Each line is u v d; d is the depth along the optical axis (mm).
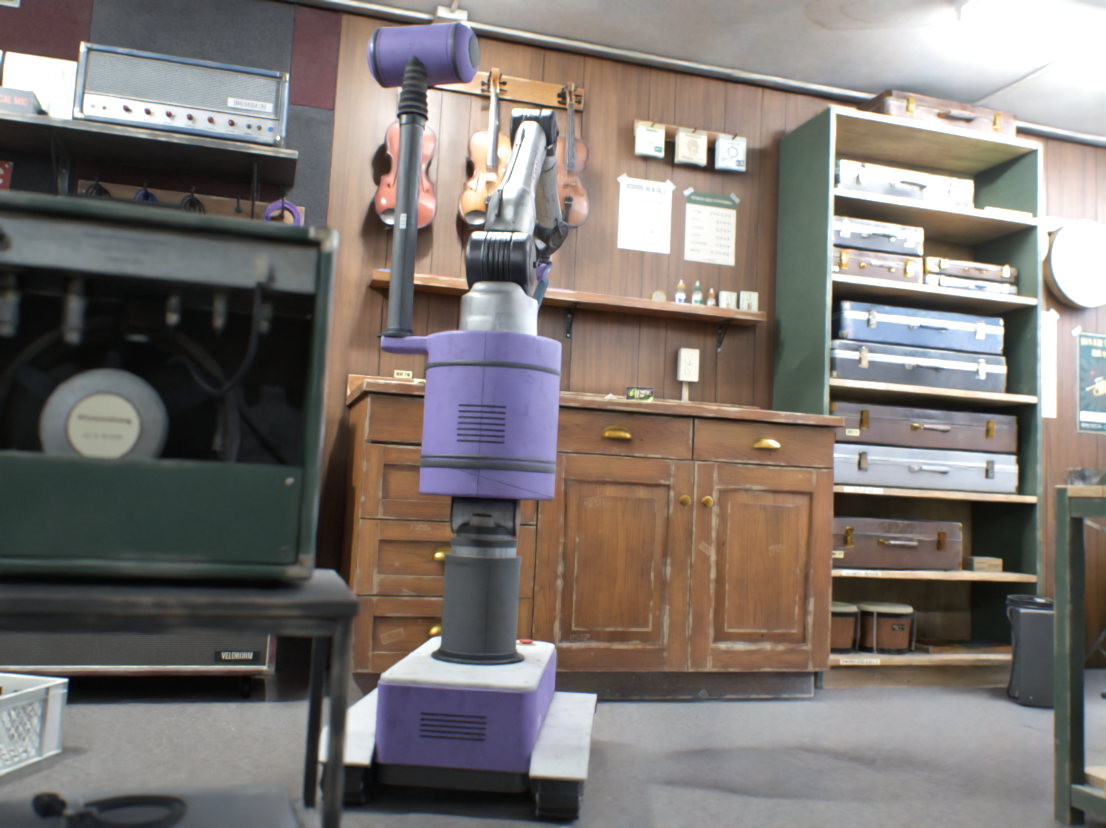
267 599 1118
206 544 1190
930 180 3632
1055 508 2045
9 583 1150
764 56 3574
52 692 2102
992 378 3651
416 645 2746
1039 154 3723
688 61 3639
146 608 1080
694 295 3595
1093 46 3207
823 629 3096
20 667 2528
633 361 3583
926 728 2775
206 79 2977
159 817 1208
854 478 3447
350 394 3137
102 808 1247
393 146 3292
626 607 2920
